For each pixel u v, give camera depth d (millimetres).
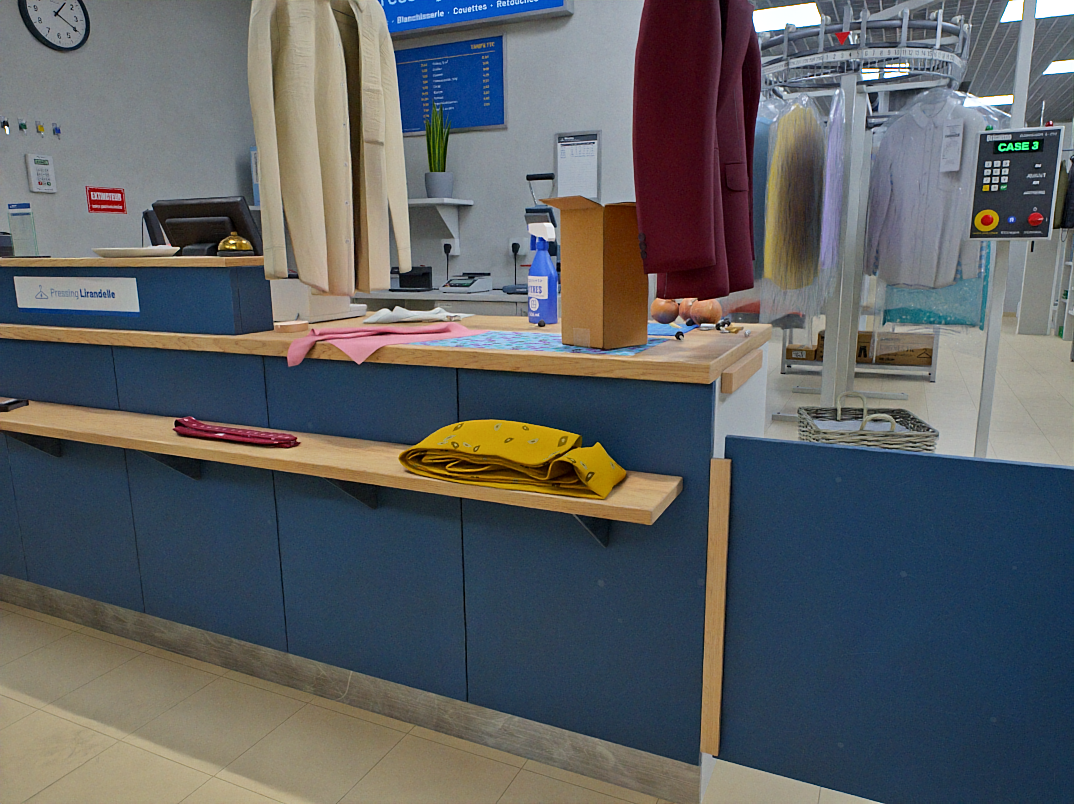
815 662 1402
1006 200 2710
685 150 1288
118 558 2202
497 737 1741
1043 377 6371
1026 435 4494
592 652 1584
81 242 3599
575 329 1555
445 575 1709
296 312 2104
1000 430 4619
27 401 2153
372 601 1817
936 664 1312
